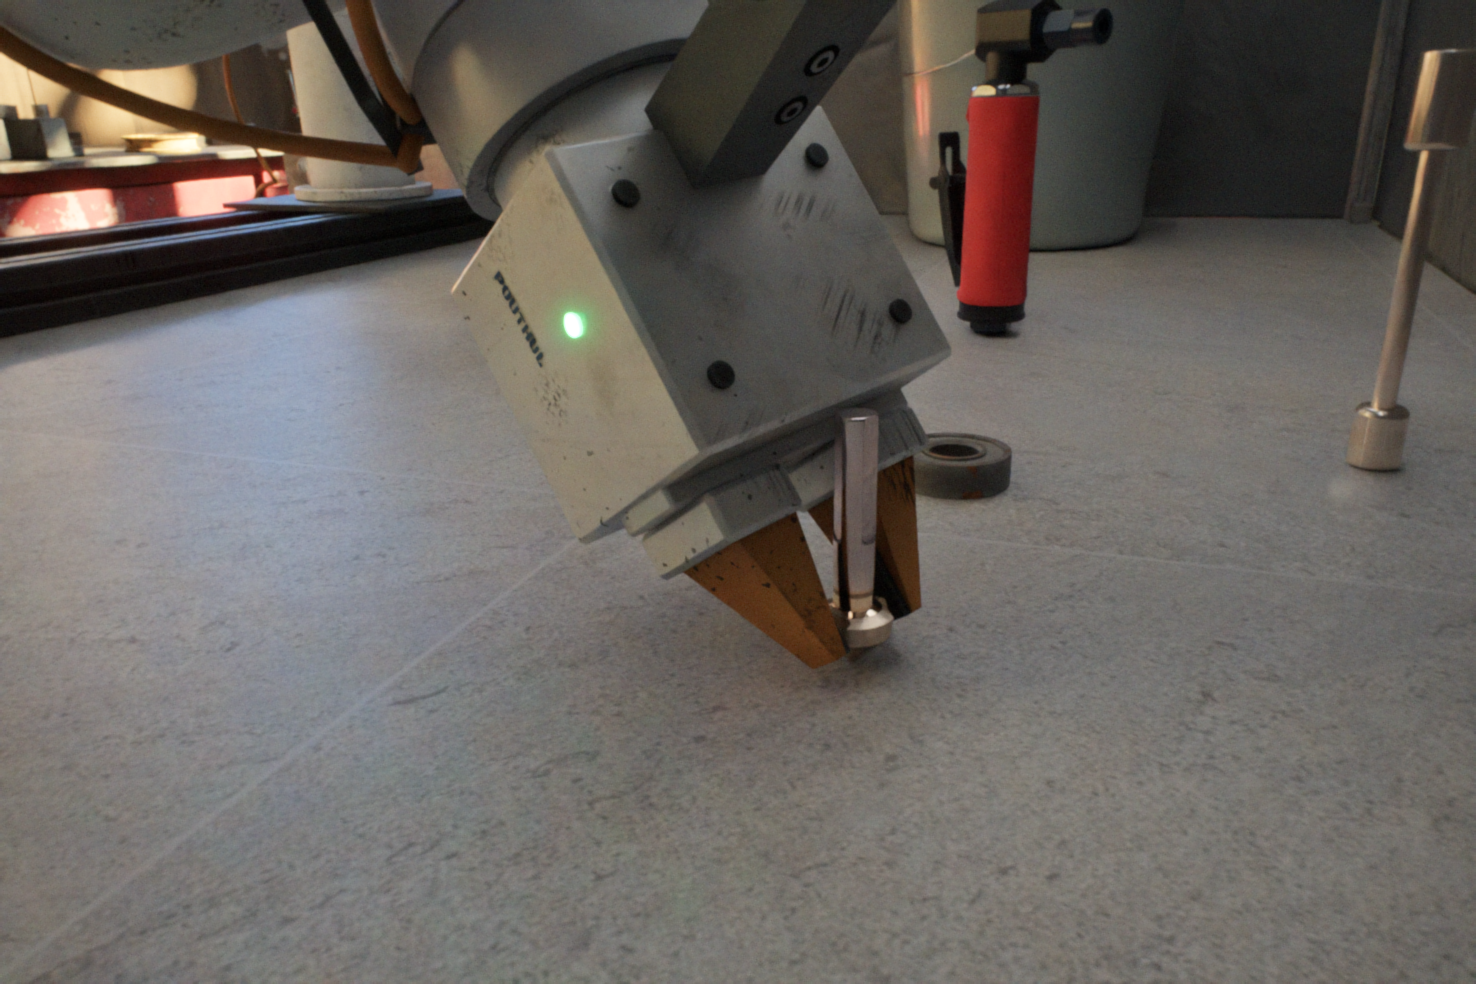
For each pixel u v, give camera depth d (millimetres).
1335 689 253
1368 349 571
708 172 237
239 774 229
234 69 2416
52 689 265
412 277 876
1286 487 379
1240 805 213
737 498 236
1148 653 270
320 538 353
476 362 587
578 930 184
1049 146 896
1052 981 172
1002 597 301
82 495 396
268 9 269
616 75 243
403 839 208
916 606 269
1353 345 580
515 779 225
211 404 514
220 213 978
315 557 338
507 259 245
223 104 2397
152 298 761
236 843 208
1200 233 1032
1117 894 190
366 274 895
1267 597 298
